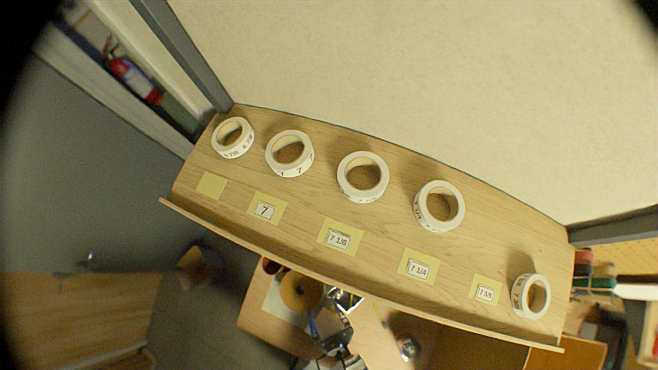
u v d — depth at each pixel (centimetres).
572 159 15.2
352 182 27.7
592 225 21.9
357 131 30.0
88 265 61.2
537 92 11.8
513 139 18.1
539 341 22.4
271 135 29.5
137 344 130.1
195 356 143.1
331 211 26.8
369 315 71.8
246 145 28.0
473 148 22.9
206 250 151.4
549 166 18.3
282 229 26.3
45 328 45.3
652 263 16.0
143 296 136.6
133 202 87.6
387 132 27.6
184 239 142.3
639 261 18.4
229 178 27.9
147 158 88.2
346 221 26.5
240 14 13.8
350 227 26.3
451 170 28.2
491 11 8.2
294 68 20.7
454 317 23.8
